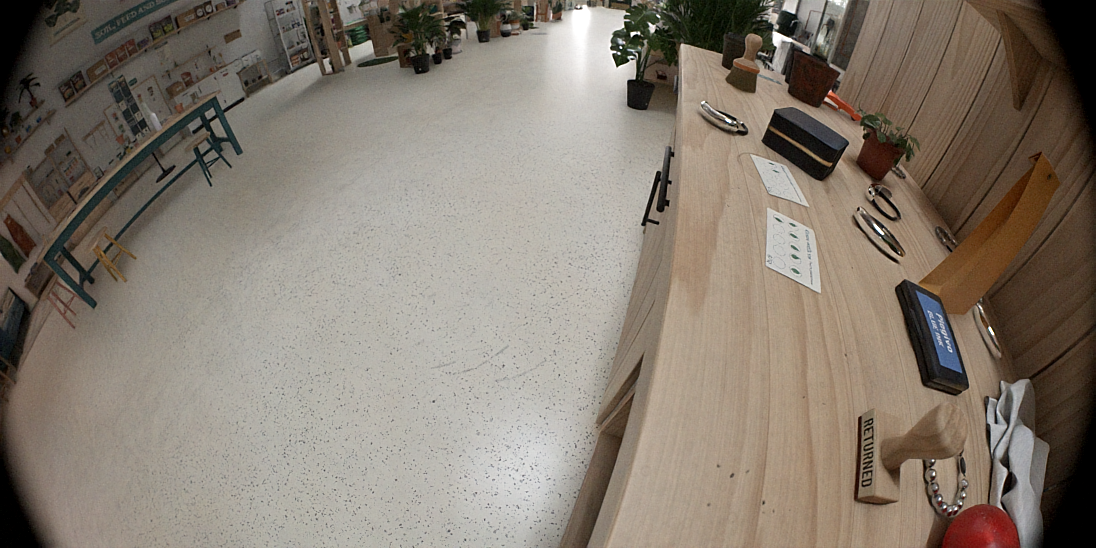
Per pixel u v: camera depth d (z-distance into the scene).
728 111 0.409
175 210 1.811
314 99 3.194
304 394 0.953
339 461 0.820
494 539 0.714
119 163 1.122
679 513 0.111
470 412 0.964
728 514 0.108
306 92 3.531
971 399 0.108
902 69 0.361
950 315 0.166
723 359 0.160
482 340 1.134
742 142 0.338
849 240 0.229
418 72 3.360
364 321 1.168
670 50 1.976
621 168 1.865
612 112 2.449
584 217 1.562
